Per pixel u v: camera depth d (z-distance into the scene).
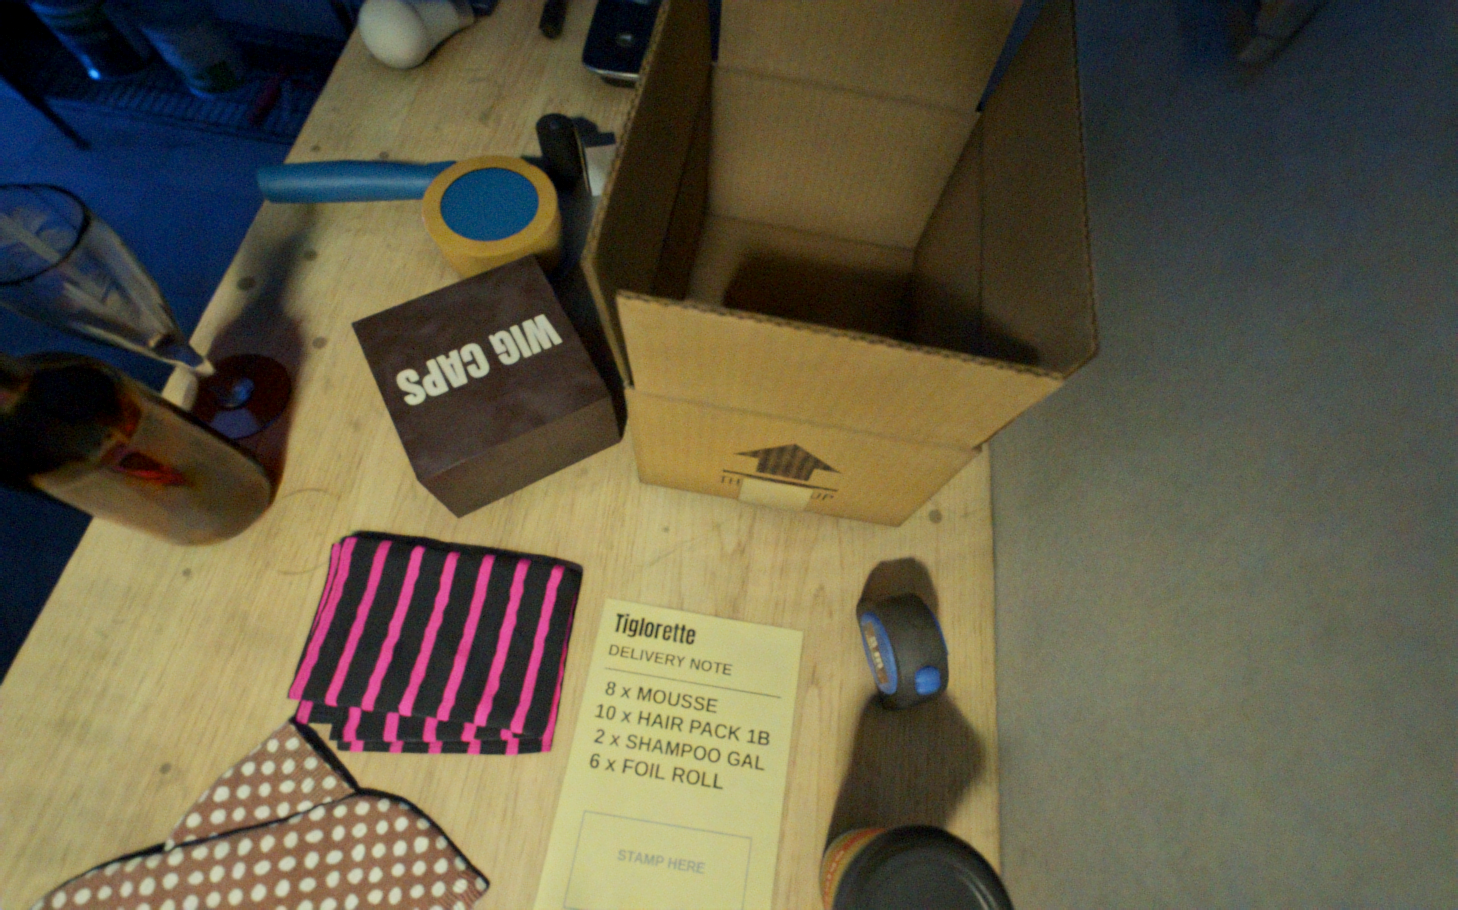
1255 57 0.290
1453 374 0.201
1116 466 0.364
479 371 0.433
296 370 0.508
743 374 0.313
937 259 0.511
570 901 0.391
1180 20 0.364
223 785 0.394
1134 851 0.307
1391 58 0.237
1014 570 0.468
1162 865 0.289
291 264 0.544
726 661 0.451
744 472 0.443
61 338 1.458
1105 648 0.350
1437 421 0.204
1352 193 0.244
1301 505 0.246
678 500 0.494
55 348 1.448
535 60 0.659
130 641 0.426
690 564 0.476
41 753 0.399
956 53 0.430
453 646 0.432
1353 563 0.223
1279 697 0.244
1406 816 0.197
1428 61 0.224
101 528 0.451
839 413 0.339
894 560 0.490
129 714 0.410
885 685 0.421
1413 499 0.207
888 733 0.443
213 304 0.524
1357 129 0.246
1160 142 0.365
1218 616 0.277
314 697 0.416
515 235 0.507
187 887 0.369
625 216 0.307
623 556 0.474
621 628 0.454
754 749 0.432
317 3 1.587
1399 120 0.231
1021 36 0.599
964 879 0.309
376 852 0.387
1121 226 0.392
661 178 0.363
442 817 0.403
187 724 0.411
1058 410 0.438
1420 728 0.197
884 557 0.490
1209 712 0.275
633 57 0.629
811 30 0.431
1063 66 0.347
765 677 0.450
